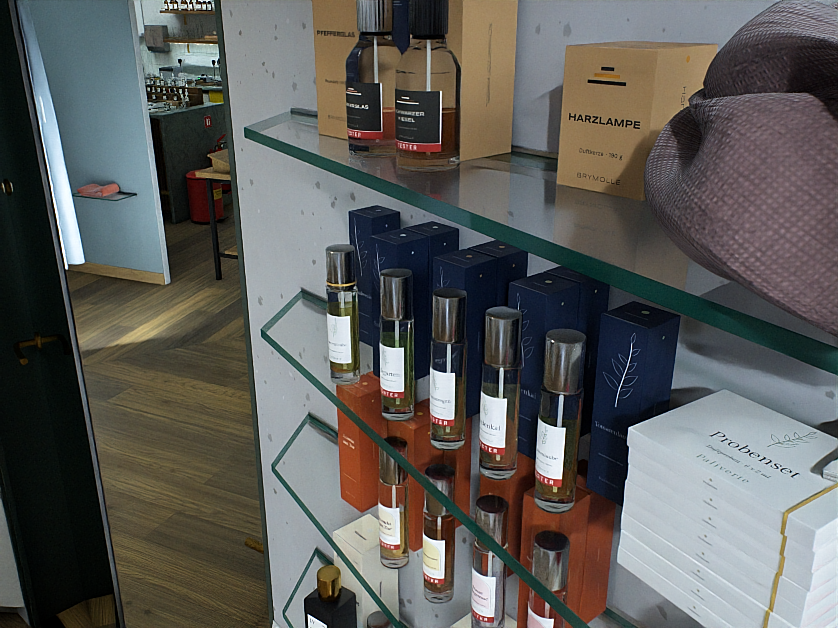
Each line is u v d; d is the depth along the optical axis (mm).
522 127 617
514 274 632
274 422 1065
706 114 280
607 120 477
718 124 269
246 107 919
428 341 705
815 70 260
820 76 262
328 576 857
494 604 622
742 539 401
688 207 277
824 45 242
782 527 378
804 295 249
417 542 738
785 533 377
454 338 565
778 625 393
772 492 390
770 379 515
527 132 615
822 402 493
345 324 677
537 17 582
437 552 656
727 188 264
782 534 379
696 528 424
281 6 818
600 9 541
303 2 788
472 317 613
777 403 515
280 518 1125
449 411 584
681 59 460
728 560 411
